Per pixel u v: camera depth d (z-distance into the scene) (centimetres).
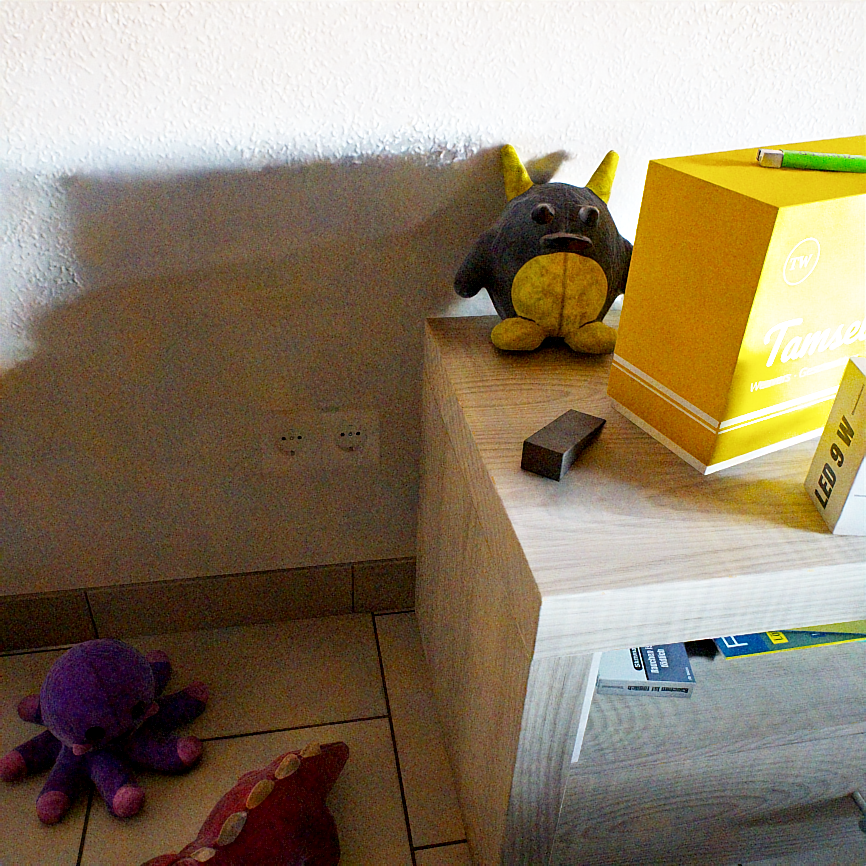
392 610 114.9
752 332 59.0
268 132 77.8
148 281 83.6
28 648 106.5
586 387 77.9
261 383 92.5
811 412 68.7
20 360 85.7
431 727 98.8
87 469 94.4
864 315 65.2
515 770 64.3
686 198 60.5
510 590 61.1
